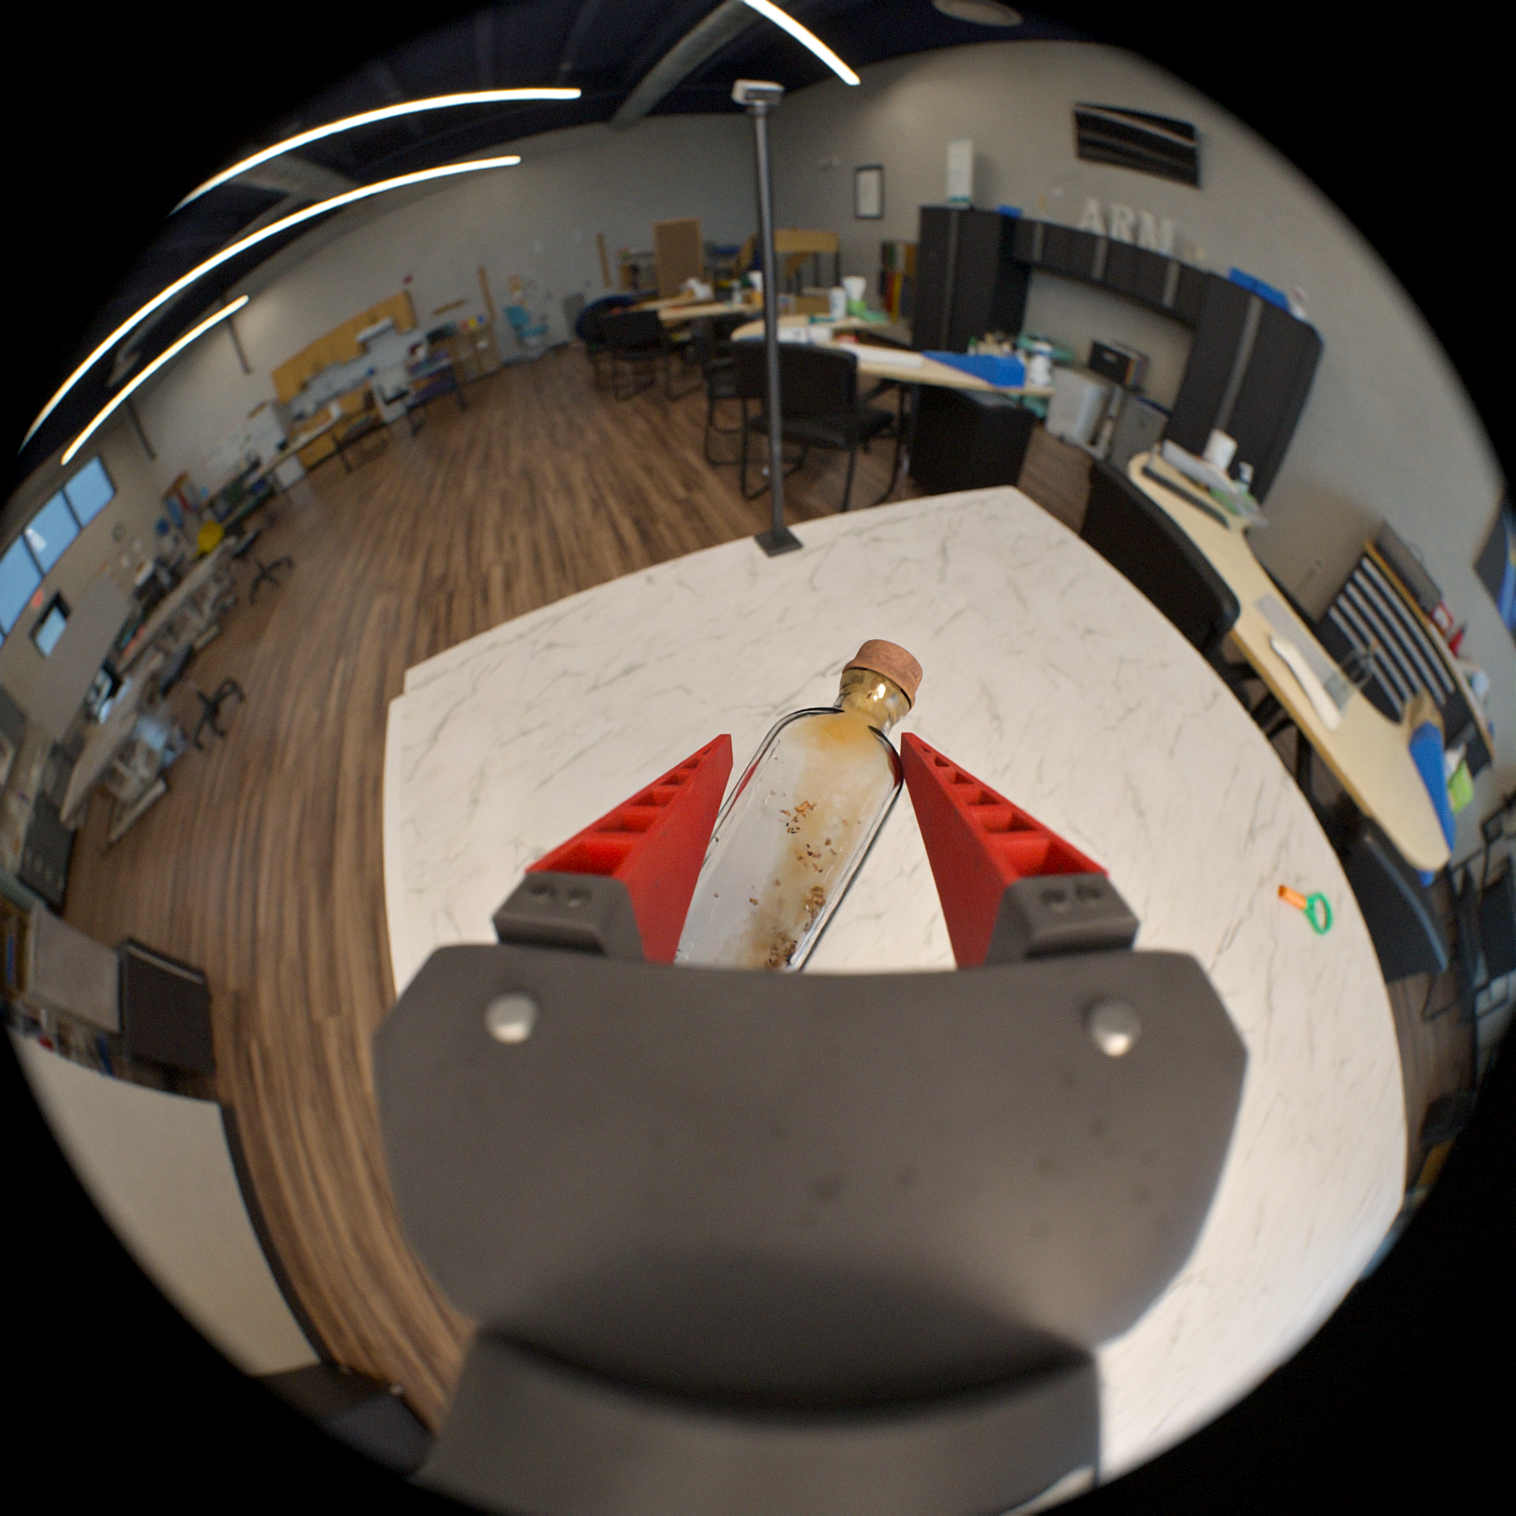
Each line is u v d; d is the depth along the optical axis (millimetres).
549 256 4383
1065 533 755
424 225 2884
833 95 1817
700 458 2565
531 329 5056
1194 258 1013
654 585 689
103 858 1240
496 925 65
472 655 642
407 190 2142
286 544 3056
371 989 1083
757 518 2145
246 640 2213
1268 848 410
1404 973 266
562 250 4380
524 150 2478
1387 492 714
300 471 4571
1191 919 386
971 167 1804
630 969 52
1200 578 657
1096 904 58
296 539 3045
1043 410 2934
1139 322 1830
